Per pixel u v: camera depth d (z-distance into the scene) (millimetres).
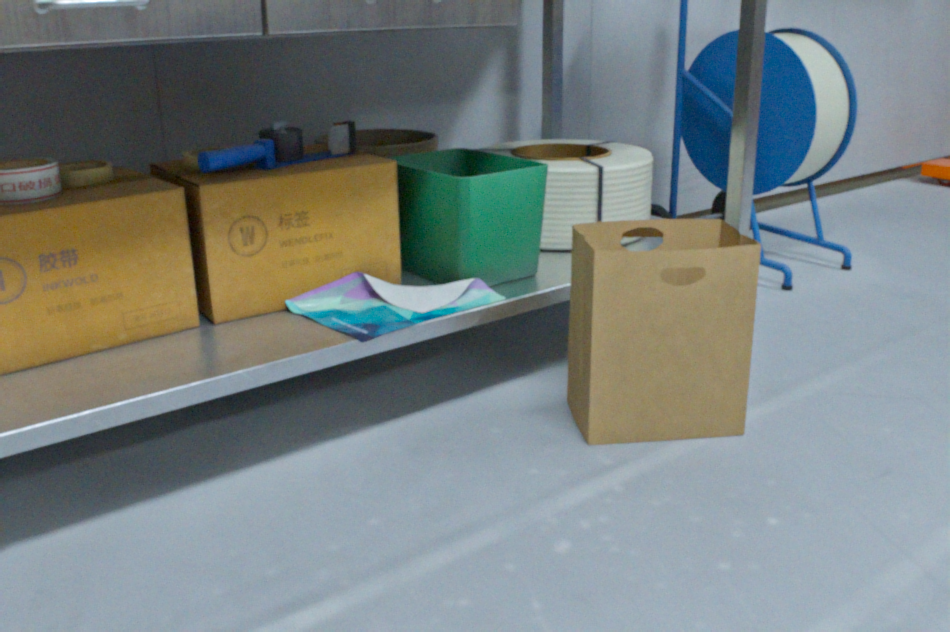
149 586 1096
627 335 1368
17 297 1204
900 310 2027
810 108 2073
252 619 1036
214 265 1372
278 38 1831
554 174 1721
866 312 2017
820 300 2101
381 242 1532
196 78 1748
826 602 1048
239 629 1019
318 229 1457
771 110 2156
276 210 1406
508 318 2010
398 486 1322
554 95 2192
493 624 1024
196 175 1408
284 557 1154
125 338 1318
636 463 1377
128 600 1069
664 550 1158
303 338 1339
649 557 1144
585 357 1434
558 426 1500
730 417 1444
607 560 1139
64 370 1232
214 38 1099
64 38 979
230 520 1238
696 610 1041
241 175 1395
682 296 1348
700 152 2352
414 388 1655
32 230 1195
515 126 2277
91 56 1618
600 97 2433
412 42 2028
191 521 1236
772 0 2784
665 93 2589
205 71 1756
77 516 1248
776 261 2191
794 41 2159
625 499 1278
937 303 2070
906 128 3510
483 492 1303
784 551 1149
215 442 1460
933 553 1135
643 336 1368
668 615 1034
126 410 1136
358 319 1413
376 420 1531
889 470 1340
